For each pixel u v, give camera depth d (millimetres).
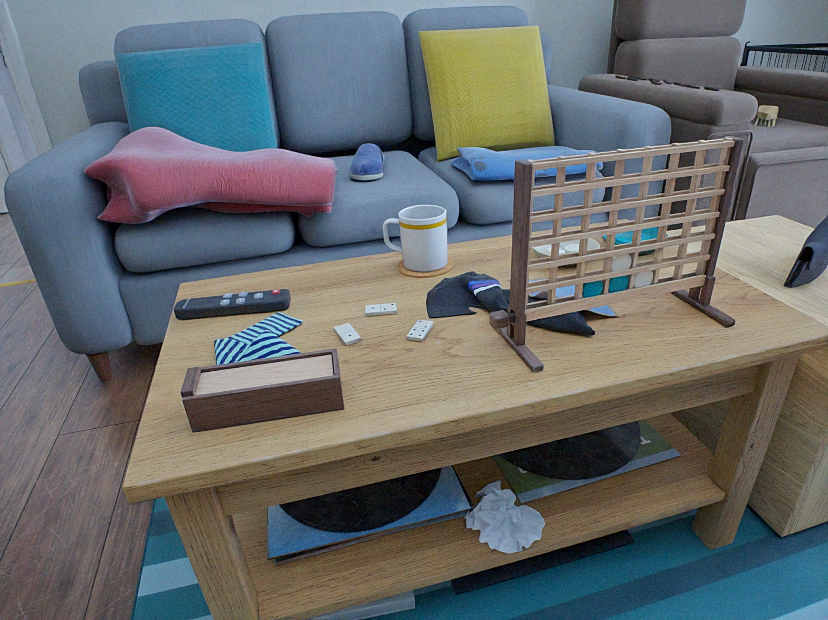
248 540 831
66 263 1277
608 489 888
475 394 630
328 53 1723
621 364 669
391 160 1783
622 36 2059
